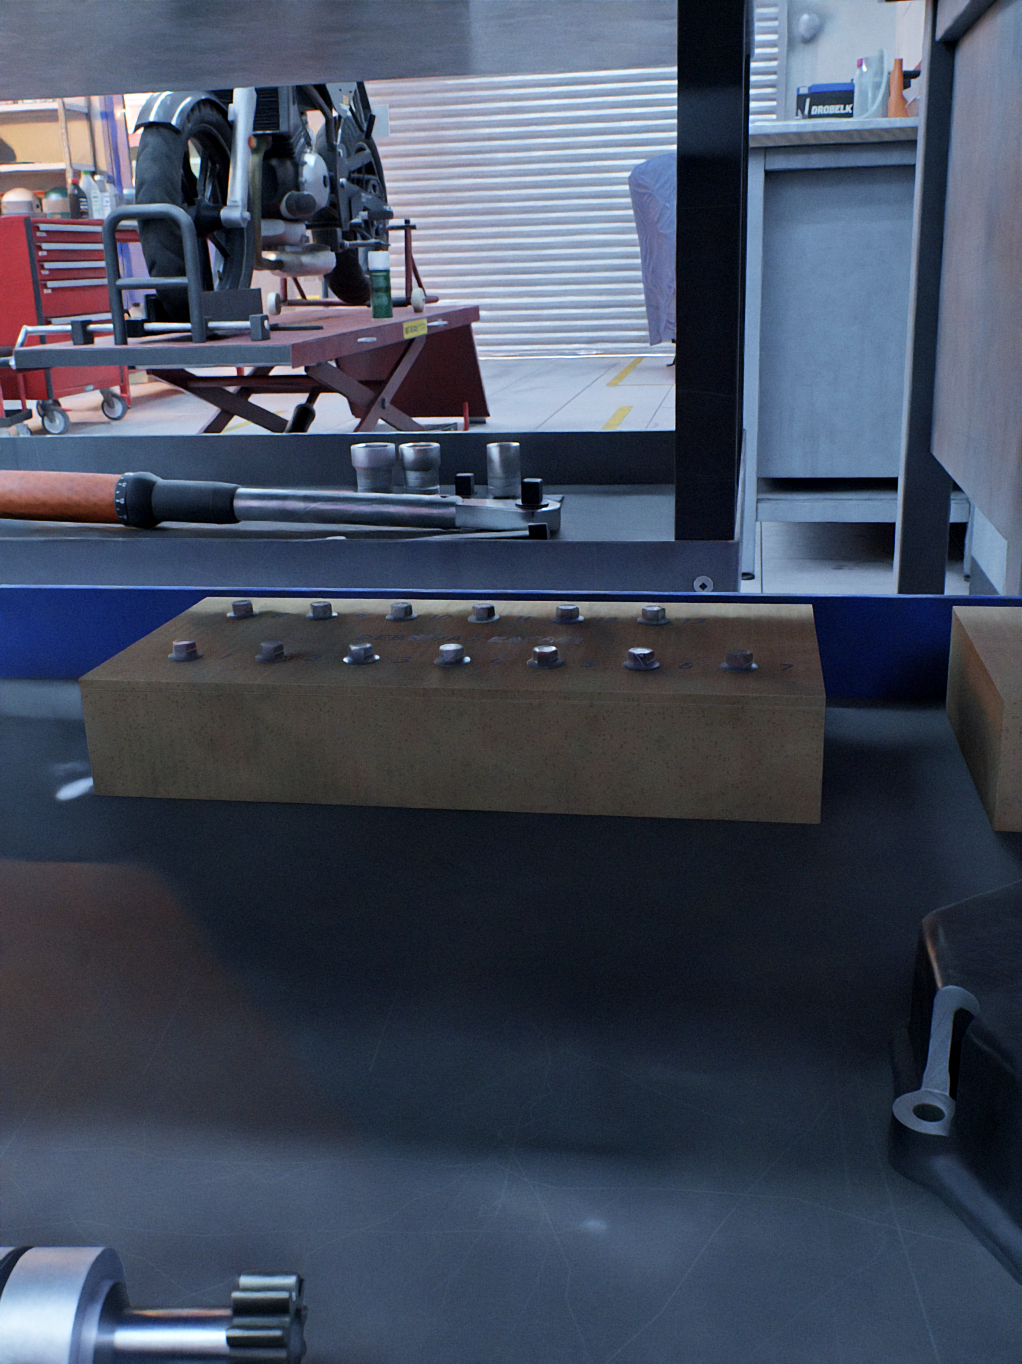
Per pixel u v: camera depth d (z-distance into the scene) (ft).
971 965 0.934
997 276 2.708
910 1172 0.908
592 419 18.906
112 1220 0.897
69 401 23.994
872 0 27.623
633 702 1.469
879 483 9.792
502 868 1.394
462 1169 0.936
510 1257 0.852
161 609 2.027
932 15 3.365
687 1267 0.839
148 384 26.966
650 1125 0.976
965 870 1.356
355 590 1.966
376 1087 1.032
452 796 1.541
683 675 1.516
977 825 1.460
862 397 9.154
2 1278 0.688
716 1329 0.790
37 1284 0.683
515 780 1.521
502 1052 1.072
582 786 1.509
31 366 10.631
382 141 29.967
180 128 10.428
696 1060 1.053
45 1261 0.699
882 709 1.834
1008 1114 0.831
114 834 1.510
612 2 2.498
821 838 1.440
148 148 10.371
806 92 9.490
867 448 9.249
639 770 1.492
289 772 1.568
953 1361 0.762
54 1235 0.885
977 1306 0.801
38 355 10.593
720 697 1.451
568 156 29.393
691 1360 0.768
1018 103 2.529
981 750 1.527
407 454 3.431
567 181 29.524
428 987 1.171
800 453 9.337
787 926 1.256
